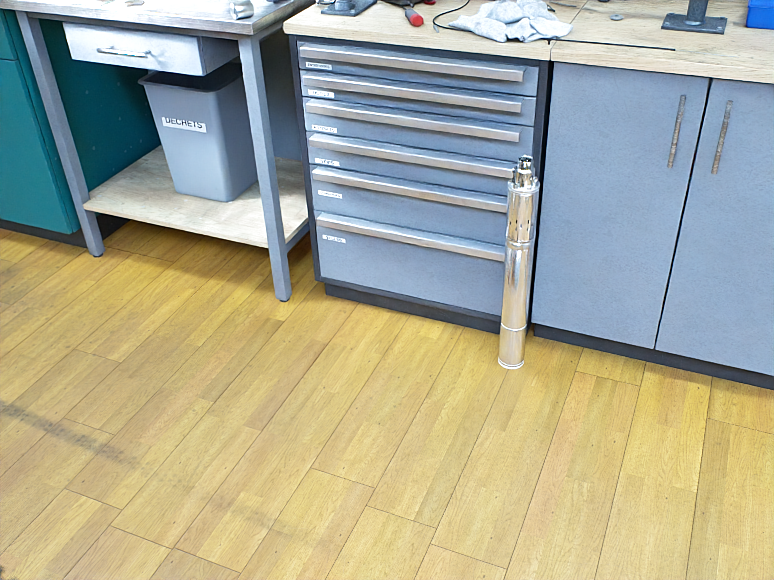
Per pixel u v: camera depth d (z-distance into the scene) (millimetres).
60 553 1736
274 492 1857
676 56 1668
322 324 2388
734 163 1727
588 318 2109
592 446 1943
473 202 2012
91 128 2675
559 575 1649
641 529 1736
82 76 2589
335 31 1926
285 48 2632
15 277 2660
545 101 1824
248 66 2042
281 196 2612
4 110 2466
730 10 1925
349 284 2393
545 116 1860
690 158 1760
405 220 2174
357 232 2222
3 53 2330
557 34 1798
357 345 2299
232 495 1854
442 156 1991
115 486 1889
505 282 2040
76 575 1688
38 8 2179
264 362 2250
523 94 1834
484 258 2137
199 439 2008
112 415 2091
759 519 1748
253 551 1723
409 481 1871
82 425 2064
